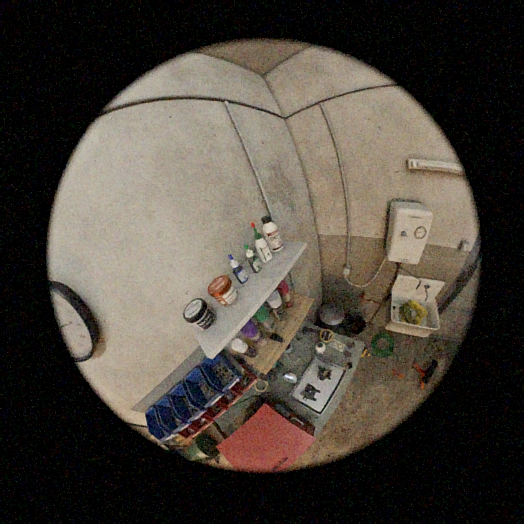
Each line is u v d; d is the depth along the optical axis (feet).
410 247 1.374
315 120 1.536
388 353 2.427
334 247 3.366
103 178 0.353
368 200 1.991
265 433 0.689
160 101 0.383
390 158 1.145
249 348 1.410
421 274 1.644
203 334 0.830
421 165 0.677
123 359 0.485
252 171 1.505
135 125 0.361
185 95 0.497
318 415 0.997
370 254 2.645
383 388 1.518
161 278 0.904
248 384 1.253
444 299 1.076
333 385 1.436
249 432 0.722
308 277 3.357
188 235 1.066
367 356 2.885
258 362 1.444
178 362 0.973
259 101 1.257
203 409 0.688
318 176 2.435
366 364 2.653
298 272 2.830
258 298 1.003
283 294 1.899
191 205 1.037
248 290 1.130
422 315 1.525
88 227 0.343
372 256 2.626
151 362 0.723
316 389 1.474
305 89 1.054
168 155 0.733
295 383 1.777
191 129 0.784
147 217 0.751
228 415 1.303
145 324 0.759
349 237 2.806
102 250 0.470
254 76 0.939
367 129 1.076
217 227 1.288
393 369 1.834
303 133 1.899
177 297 1.027
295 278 2.758
